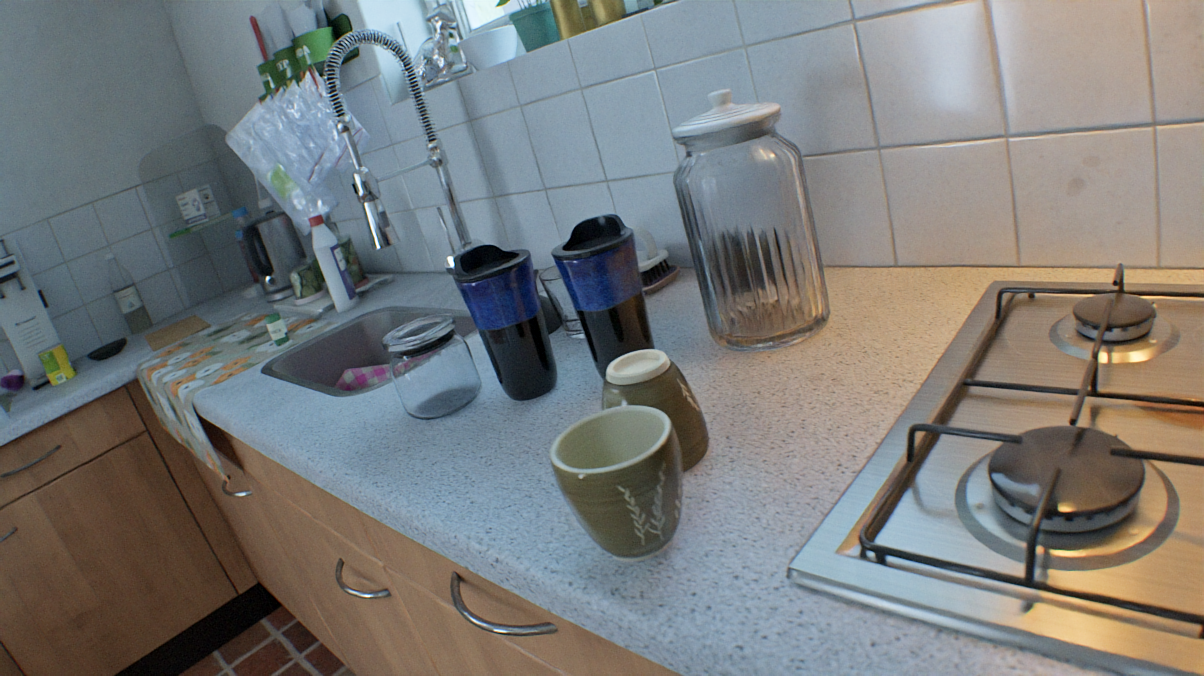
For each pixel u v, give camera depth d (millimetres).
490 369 925
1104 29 586
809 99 845
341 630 1353
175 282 2311
